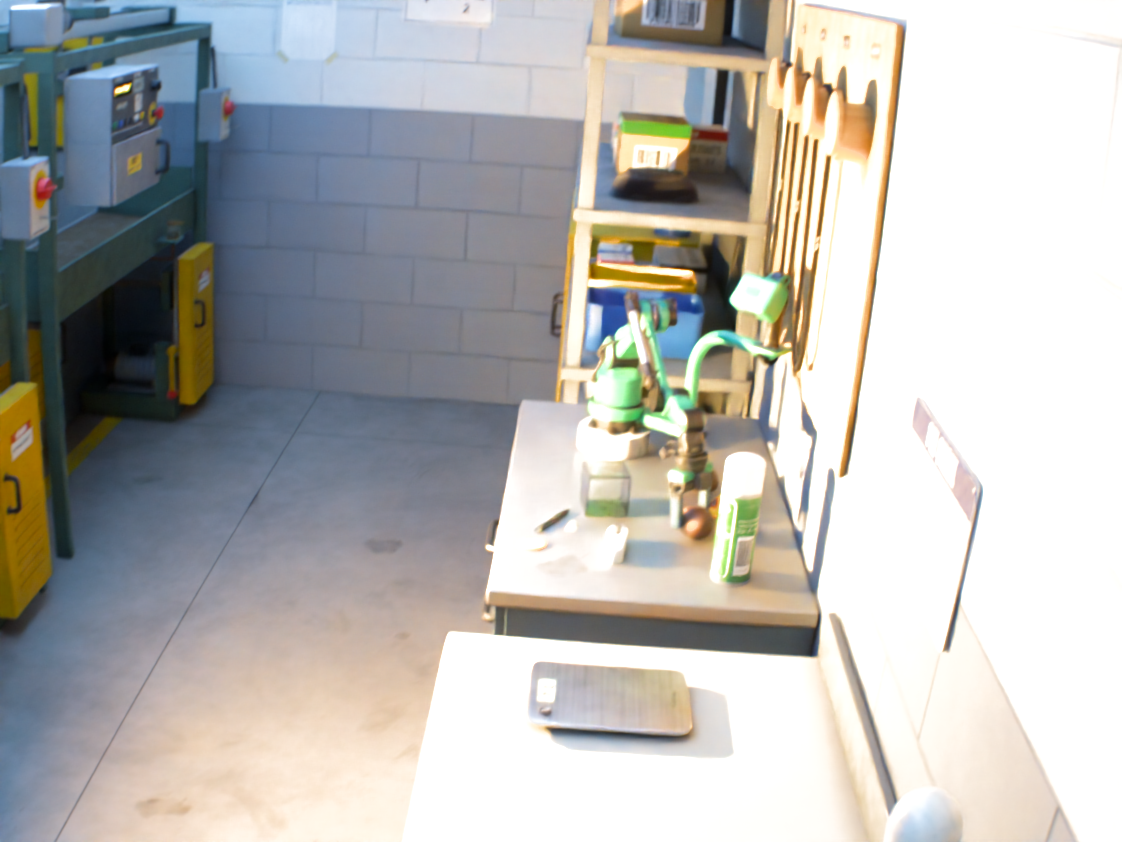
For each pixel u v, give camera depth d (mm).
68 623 3526
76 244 4550
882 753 1611
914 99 1694
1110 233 1007
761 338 3034
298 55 5016
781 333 2642
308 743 3105
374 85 5056
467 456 4947
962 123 1461
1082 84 1072
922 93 1651
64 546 3877
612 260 3863
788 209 2496
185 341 4944
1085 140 1067
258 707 3234
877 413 1825
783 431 2628
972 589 1322
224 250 5317
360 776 2997
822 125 2110
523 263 5300
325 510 4396
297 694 3310
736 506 2111
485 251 5288
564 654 1955
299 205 5241
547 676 1857
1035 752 1082
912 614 1547
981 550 1305
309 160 5172
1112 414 988
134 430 4953
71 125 3483
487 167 5164
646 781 1657
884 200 1856
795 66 2643
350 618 3714
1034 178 1203
